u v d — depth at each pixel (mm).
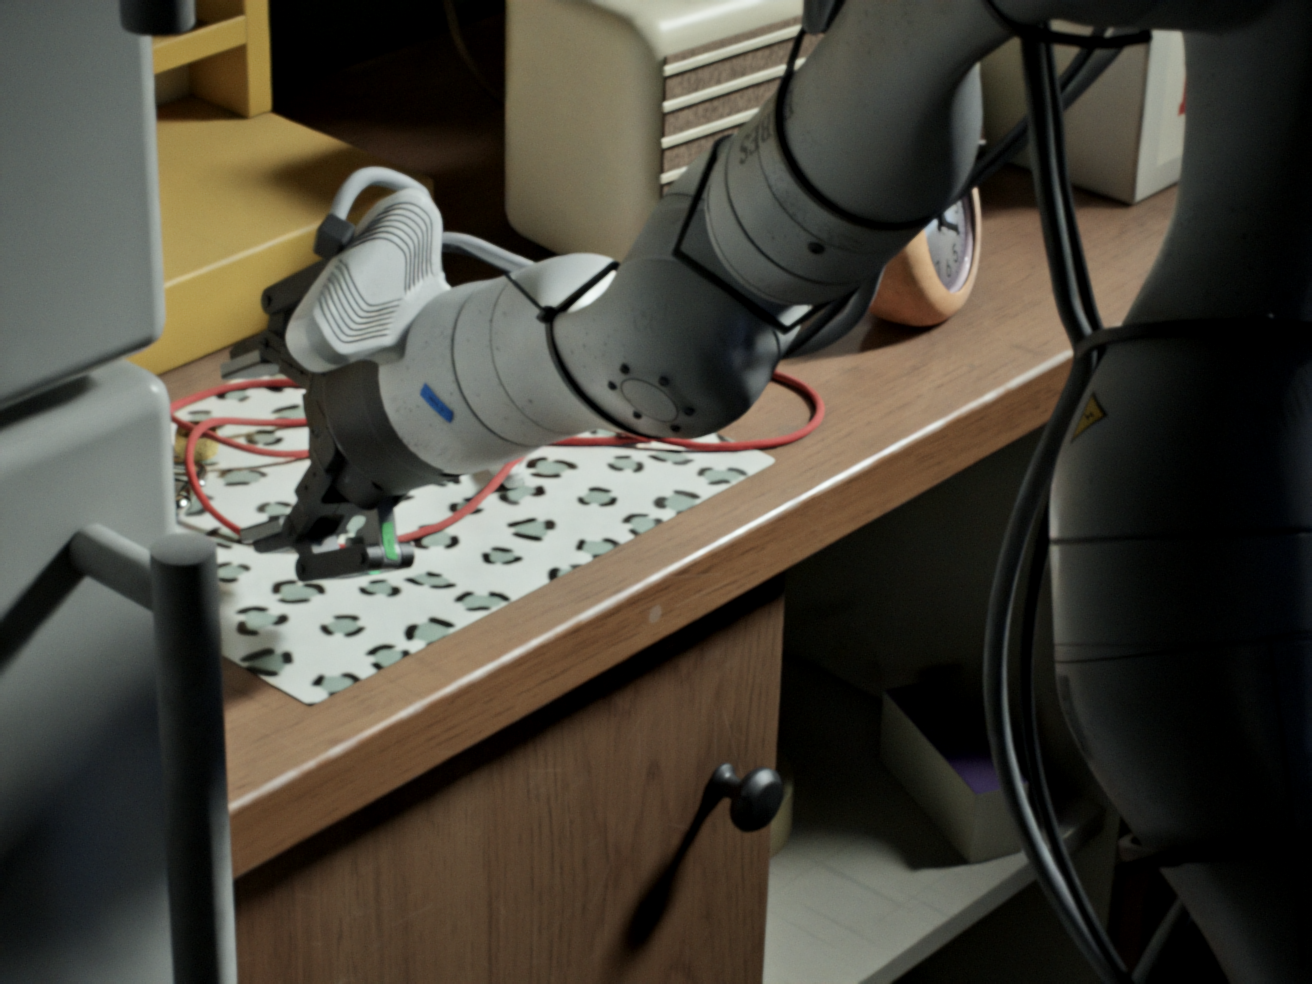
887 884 1966
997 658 1074
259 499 1549
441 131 1950
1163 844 938
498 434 1301
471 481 1570
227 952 1131
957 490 2036
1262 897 922
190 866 1107
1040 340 1724
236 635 1441
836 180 1077
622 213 1716
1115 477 925
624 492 1565
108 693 1130
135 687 1139
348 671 1418
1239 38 966
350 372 1350
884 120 1036
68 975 1165
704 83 1698
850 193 1079
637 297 1187
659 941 1648
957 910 1945
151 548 1058
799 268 1126
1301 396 920
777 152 1097
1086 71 1155
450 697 1411
